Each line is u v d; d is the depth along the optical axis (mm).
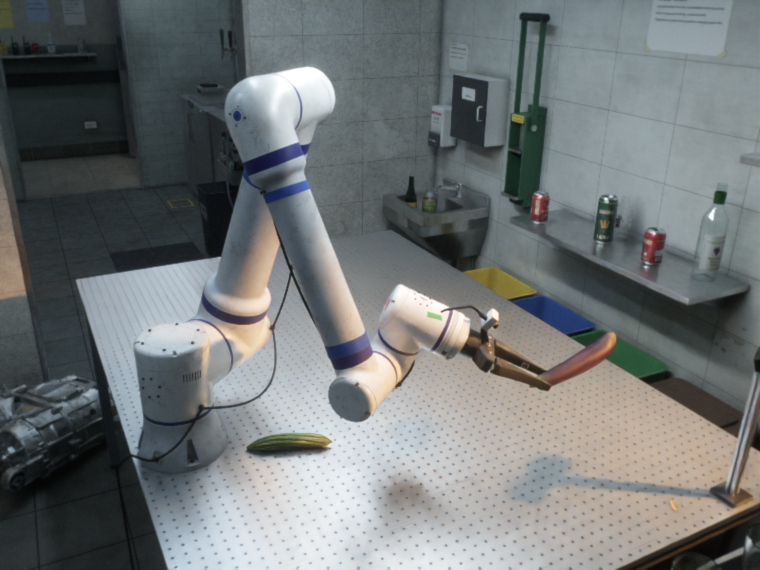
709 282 2142
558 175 2829
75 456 2776
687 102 2225
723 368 2267
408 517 1424
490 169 3242
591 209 2691
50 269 4795
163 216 5912
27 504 2632
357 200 3541
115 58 7725
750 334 2158
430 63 3450
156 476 1528
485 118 3020
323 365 1981
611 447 1639
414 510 1436
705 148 2193
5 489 2709
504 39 2996
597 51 2531
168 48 6369
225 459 1585
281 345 2089
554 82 2761
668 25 2241
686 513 1435
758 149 2035
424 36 3385
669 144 2314
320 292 1325
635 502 1465
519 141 2900
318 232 1313
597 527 1396
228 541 1352
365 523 1400
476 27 3160
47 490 2706
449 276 2600
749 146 2058
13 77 7341
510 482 1520
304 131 1396
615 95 2489
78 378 3048
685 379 2415
